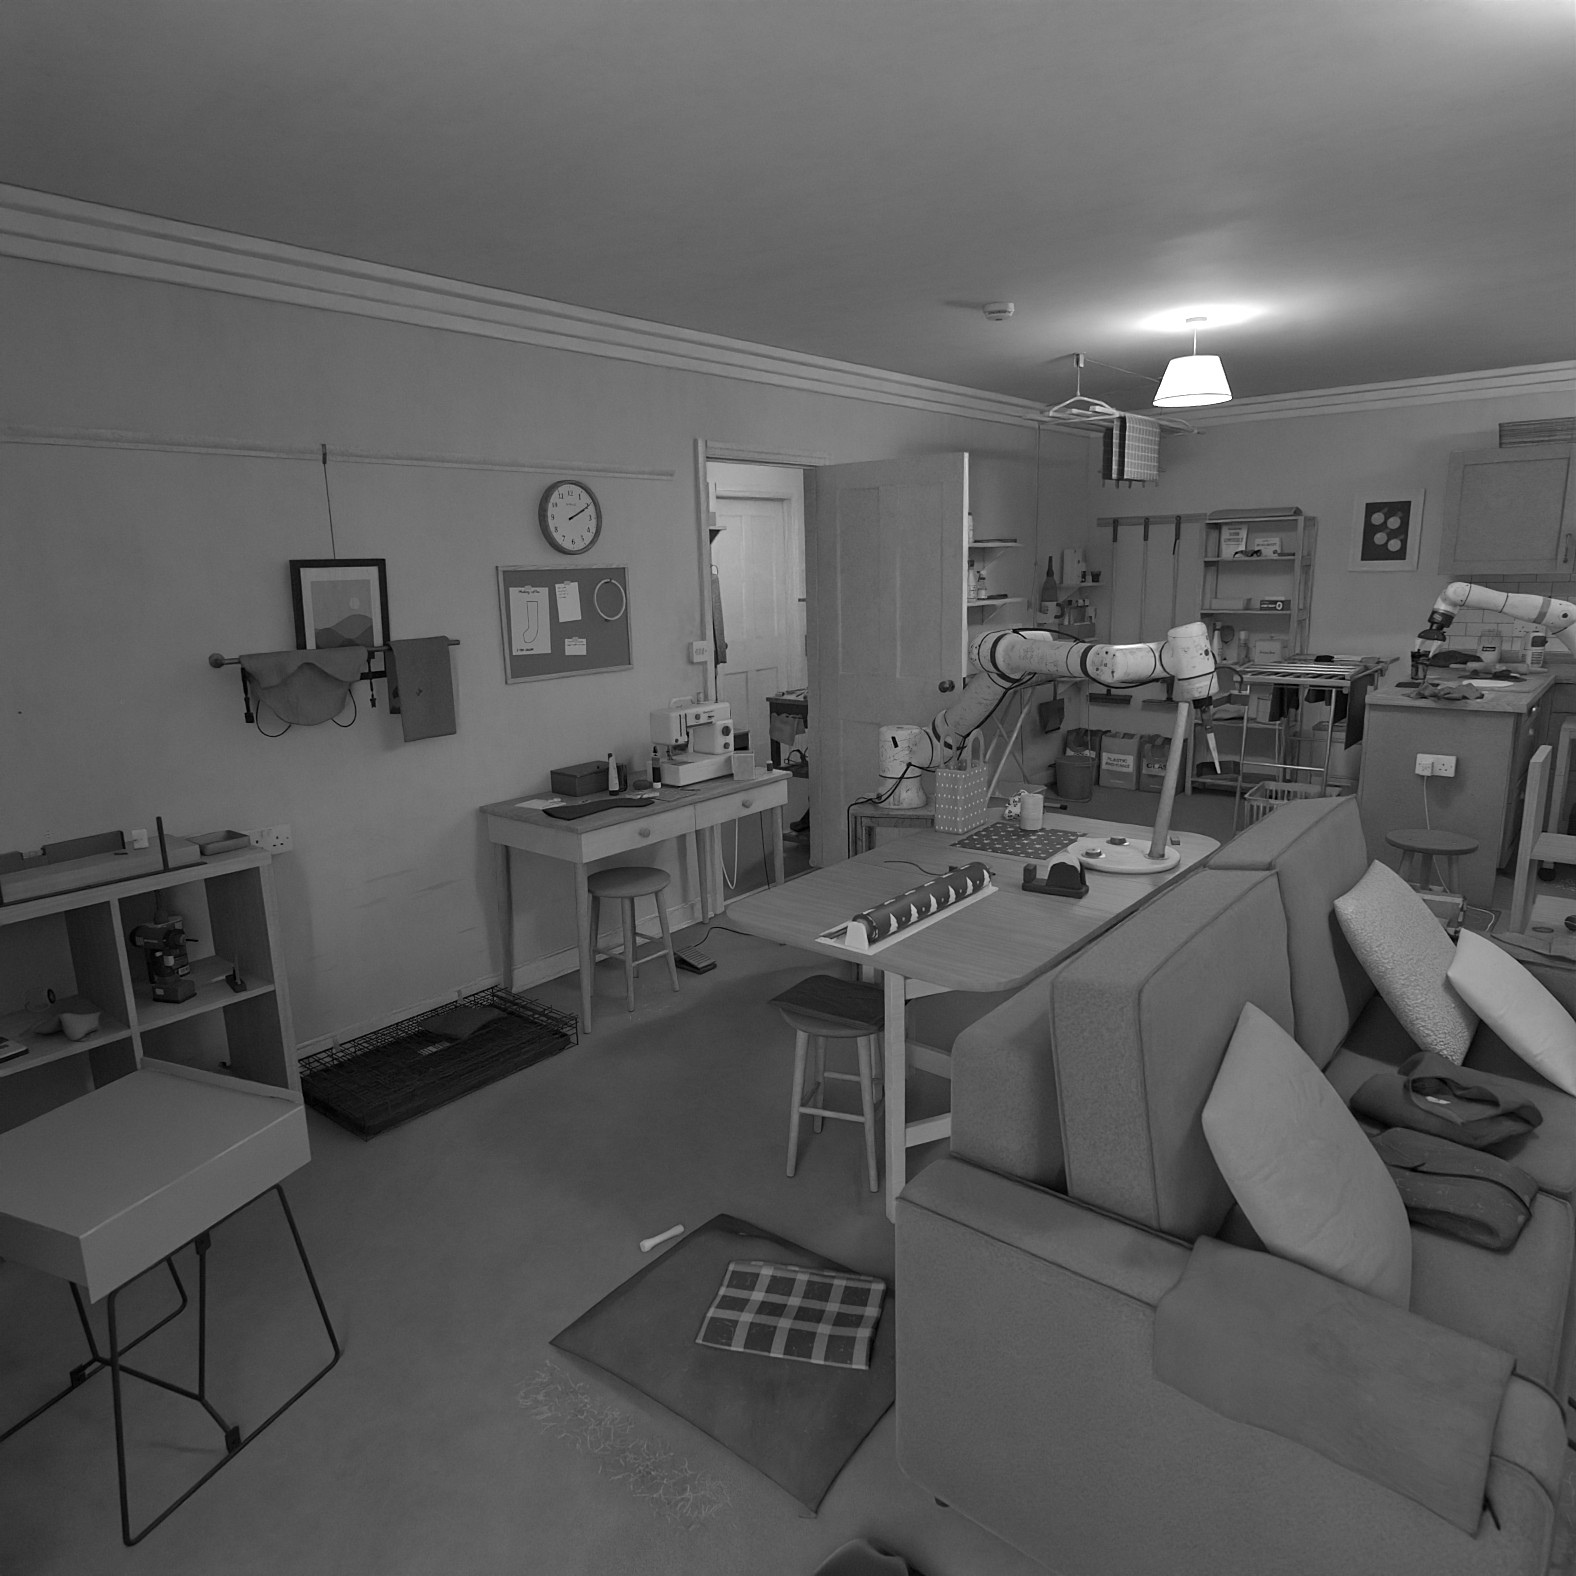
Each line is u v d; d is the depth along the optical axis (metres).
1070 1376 1.507
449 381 3.516
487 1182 2.765
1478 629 6.010
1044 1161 1.749
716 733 4.155
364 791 3.449
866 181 2.603
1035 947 2.288
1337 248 3.304
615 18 1.800
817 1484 1.809
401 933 3.612
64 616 2.755
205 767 3.063
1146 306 4.011
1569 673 5.366
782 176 2.555
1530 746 5.265
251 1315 2.295
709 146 2.360
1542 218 3.061
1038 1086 1.701
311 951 3.372
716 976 4.096
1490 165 2.618
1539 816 3.899
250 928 2.904
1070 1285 1.484
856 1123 3.006
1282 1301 1.377
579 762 4.124
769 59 1.959
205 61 1.919
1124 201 2.803
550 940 4.114
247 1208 2.681
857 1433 1.906
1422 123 2.344
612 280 3.448
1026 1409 1.568
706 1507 1.801
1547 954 2.533
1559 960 2.525
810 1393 1.942
